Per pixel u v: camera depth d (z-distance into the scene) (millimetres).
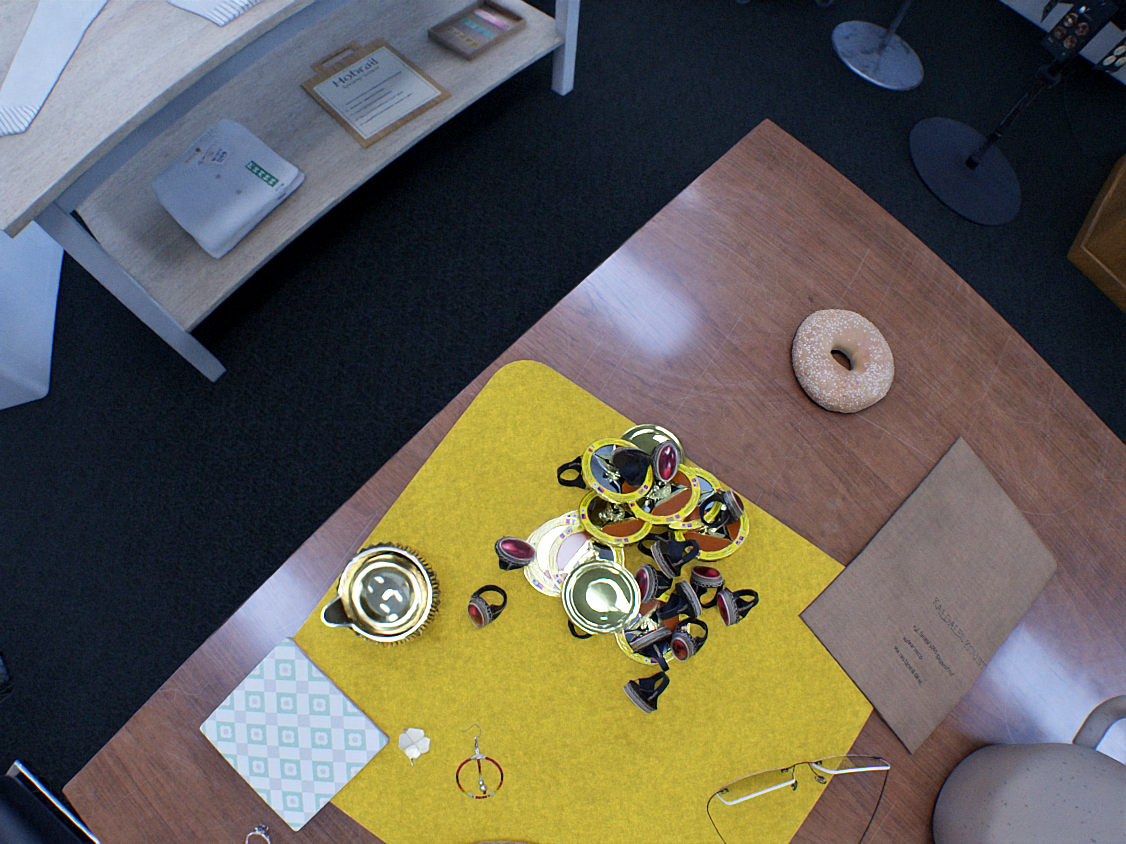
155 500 1348
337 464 1382
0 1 851
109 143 758
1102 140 1765
